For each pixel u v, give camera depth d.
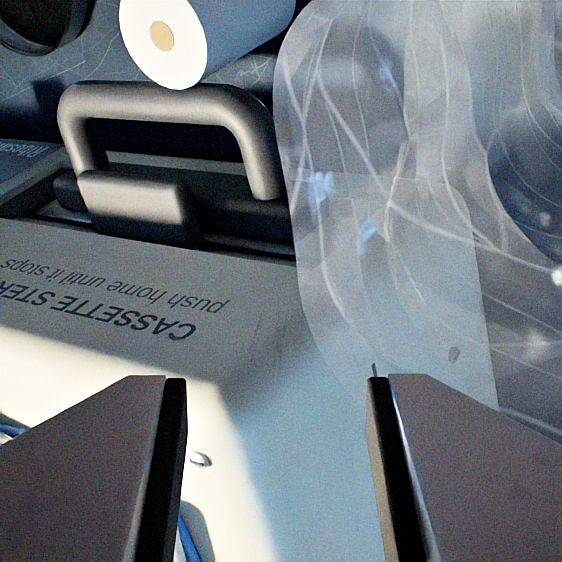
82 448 0.082
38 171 0.484
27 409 0.349
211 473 0.297
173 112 0.386
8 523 0.071
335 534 0.331
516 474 0.078
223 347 0.309
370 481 0.345
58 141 0.547
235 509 0.302
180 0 0.358
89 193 0.411
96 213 0.416
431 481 0.077
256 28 0.384
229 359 0.302
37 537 0.069
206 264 0.359
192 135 0.479
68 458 0.080
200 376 0.298
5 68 0.540
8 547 0.068
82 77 0.505
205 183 0.409
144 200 0.391
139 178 0.392
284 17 0.399
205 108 0.374
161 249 0.378
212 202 0.394
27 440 0.083
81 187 0.412
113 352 0.321
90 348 0.327
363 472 0.340
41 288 0.373
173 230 0.390
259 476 0.296
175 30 0.367
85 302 0.354
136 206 0.397
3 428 0.362
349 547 0.340
